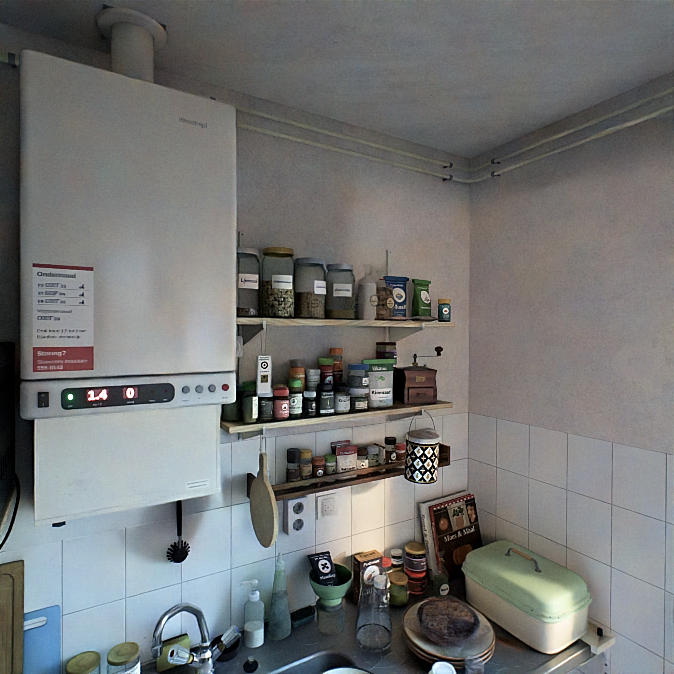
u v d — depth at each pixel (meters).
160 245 0.992
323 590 1.369
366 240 1.643
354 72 1.282
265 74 1.294
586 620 1.391
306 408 1.326
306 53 1.195
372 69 1.267
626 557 1.374
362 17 1.057
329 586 1.366
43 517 0.968
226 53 1.197
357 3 1.012
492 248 1.815
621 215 1.387
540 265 1.629
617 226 1.398
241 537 1.406
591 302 1.468
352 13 1.044
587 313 1.479
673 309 1.267
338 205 1.579
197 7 1.027
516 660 1.298
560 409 1.562
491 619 1.470
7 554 1.098
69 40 1.146
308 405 1.324
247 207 1.407
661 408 1.293
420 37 1.128
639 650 1.343
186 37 1.132
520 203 1.701
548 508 1.600
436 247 1.822
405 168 1.734
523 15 1.048
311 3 1.013
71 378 0.923
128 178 0.957
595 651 1.348
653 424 1.311
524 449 1.685
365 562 1.549
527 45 1.158
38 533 1.128
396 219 1.714
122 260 0.953
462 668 1.223
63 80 0.894
